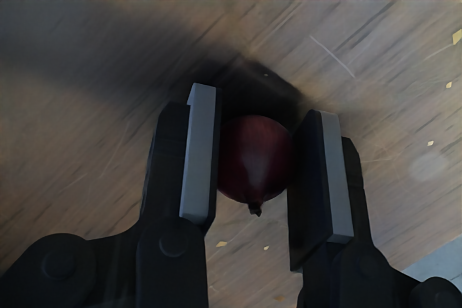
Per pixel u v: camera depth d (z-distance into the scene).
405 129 0.150
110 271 0.090
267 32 0.123
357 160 0.129
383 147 0.153
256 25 0.122
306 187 0.124
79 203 0.152
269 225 0.170
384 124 0.147
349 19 0.124
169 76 0.127
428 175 0.164
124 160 0.143
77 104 0.129
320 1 0.120
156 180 0.104
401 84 0.139
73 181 0.146
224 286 0.189
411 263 0.195
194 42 0.122
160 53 0.123
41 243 0.083
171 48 0.123
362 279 0.102
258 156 0.120
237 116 0.138
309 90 0.136
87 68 0.123
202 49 0.124
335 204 0.113
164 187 0.104
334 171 0.118
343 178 0.118
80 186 0.147
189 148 0.107
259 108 0.138
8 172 0.141
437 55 0.134
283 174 0.124
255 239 0.173
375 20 0.125
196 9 0.117
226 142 0.121
